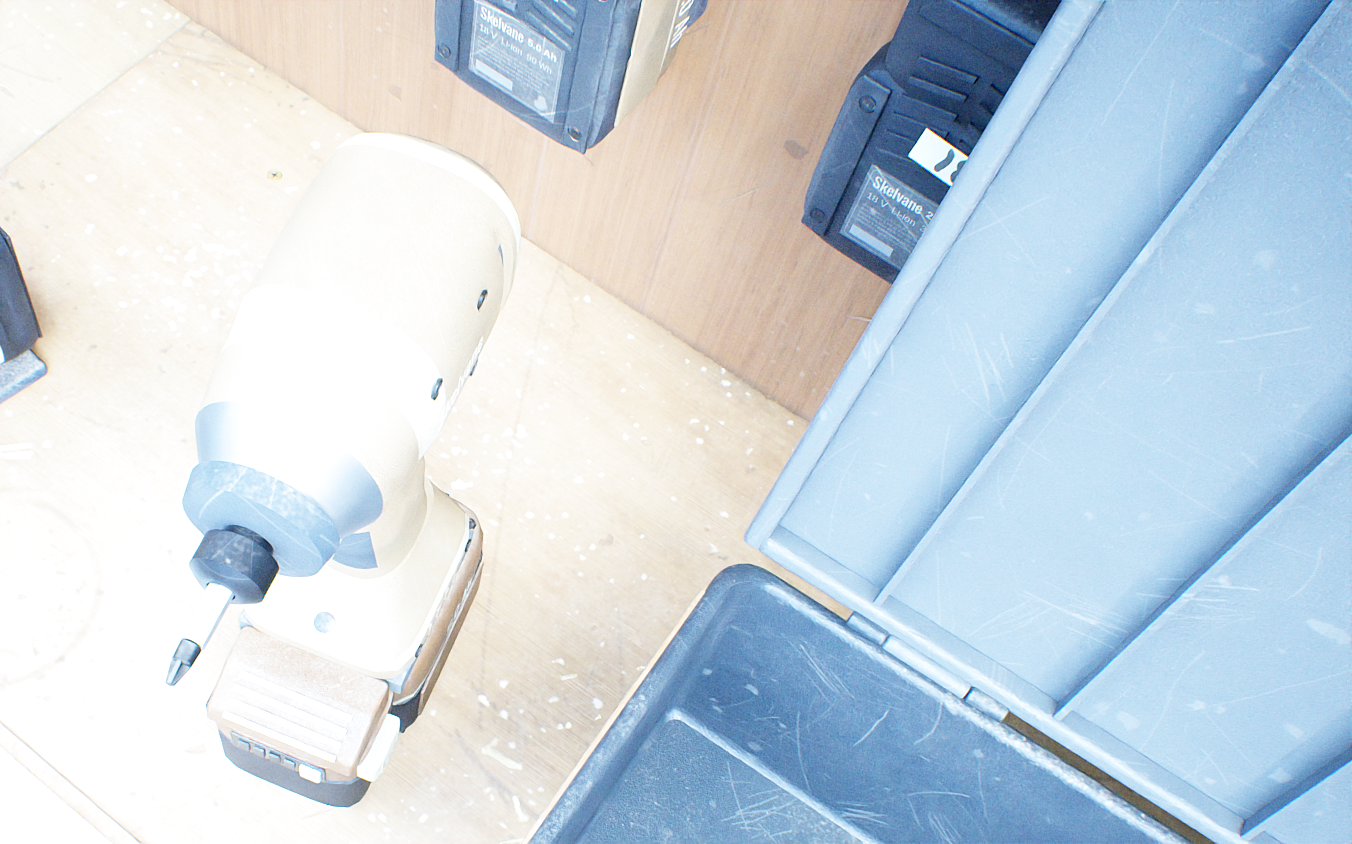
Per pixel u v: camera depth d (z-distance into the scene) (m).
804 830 0.569
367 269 0.363
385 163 0.379
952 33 0.392
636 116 0.581
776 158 0.551
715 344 0.660
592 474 0.639
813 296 0.596
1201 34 0.316
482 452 0.638
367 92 0.682
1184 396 0.371
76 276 0.655
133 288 0.656
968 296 0.387
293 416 0.347
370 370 0.355
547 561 0.618
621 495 0.636
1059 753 0.605
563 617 0.608
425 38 0.627
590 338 0.671
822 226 0.477
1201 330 0.358
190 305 0.655
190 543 0.604
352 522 0.367
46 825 0.541
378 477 0.361
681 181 0.593
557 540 0.623
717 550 0.630
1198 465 0.381
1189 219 0.343
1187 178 0.337
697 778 0.573
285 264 0.366
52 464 0.613
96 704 0.569
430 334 0.365
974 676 0.459
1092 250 0.360
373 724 0.508
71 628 0.582
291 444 0.348
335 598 0.503
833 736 0.524
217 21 0.715
